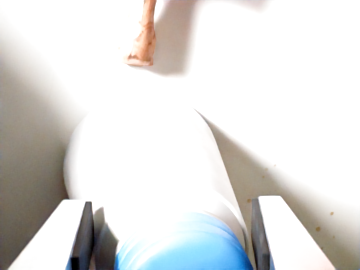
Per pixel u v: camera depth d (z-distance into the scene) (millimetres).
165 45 296
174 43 296
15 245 309
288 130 315
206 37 297
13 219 306
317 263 189
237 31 299
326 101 314
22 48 286
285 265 188
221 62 301
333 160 322
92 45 291
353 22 306
